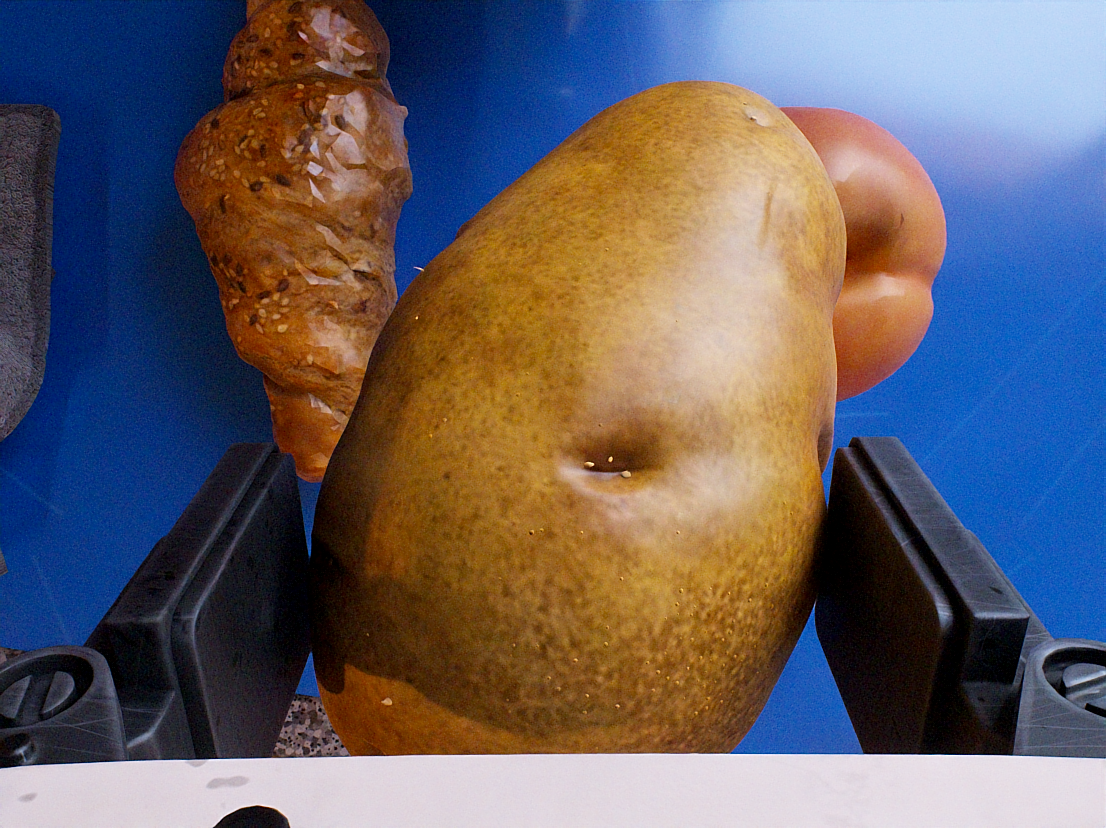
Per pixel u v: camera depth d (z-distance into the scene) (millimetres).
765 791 52
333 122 246
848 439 297
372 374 119
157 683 89
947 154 300
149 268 286
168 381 286
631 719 103
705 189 120
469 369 109
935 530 98
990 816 50
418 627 103
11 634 282
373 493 108
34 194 274
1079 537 300
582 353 107
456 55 293
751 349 111
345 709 113
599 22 295
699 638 104
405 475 107
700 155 124
